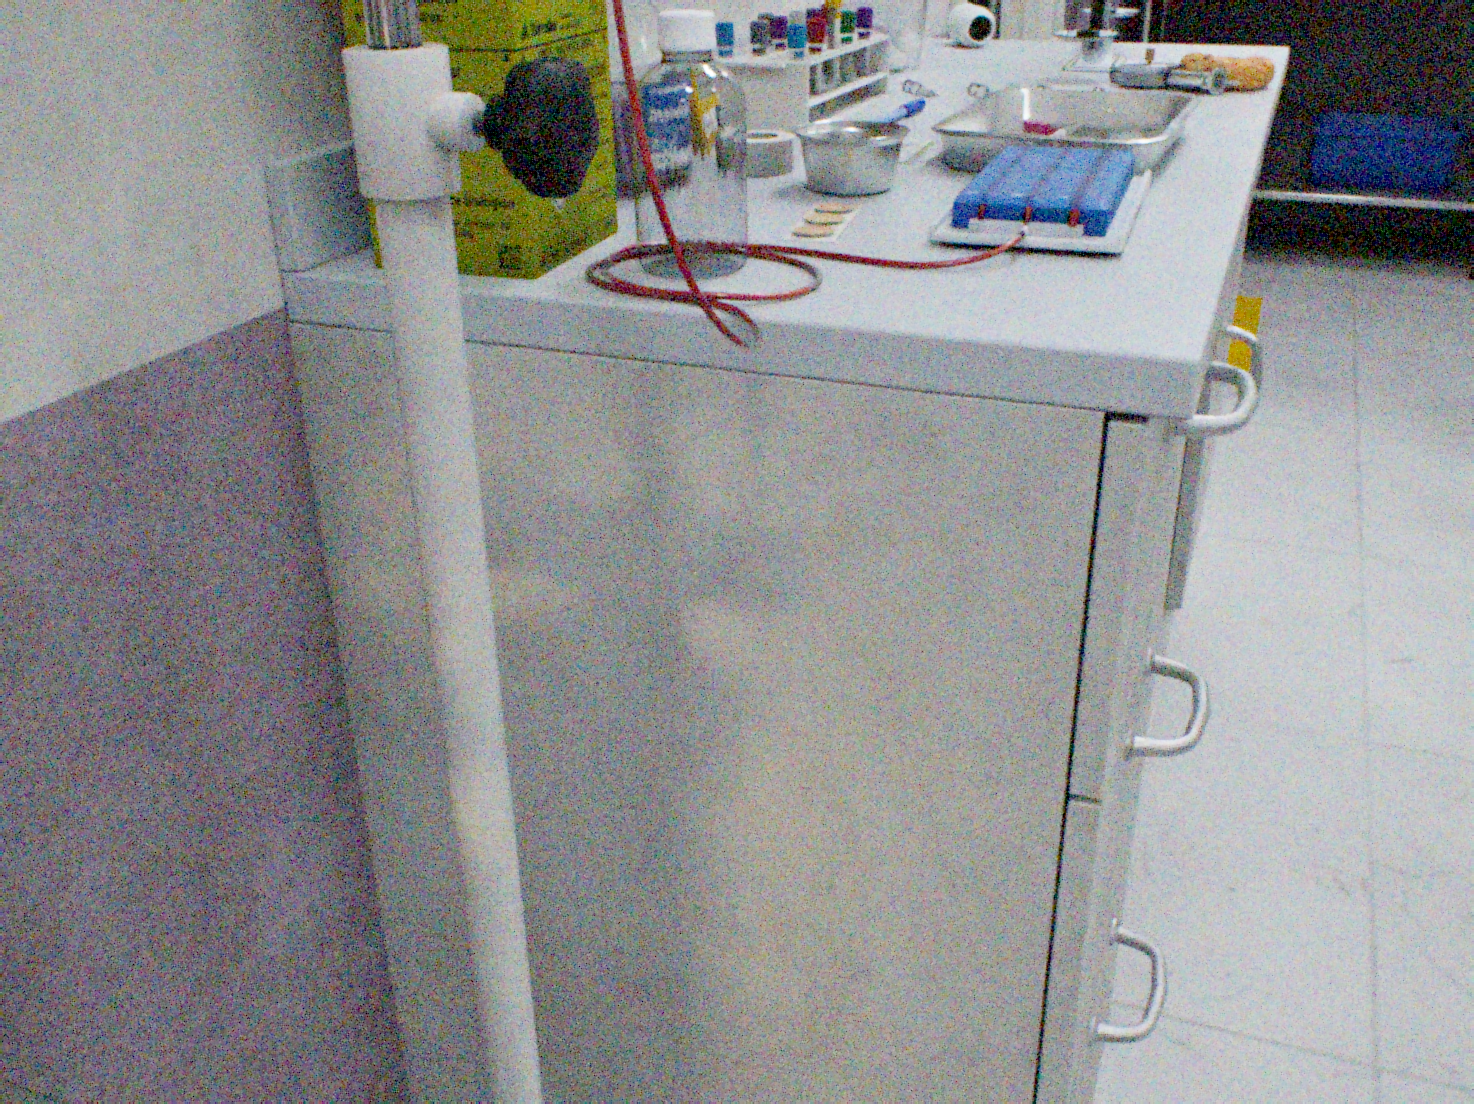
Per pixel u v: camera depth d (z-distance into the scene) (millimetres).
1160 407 639
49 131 631
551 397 758
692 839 852
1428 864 1626
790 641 766
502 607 831
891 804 787
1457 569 2307
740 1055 914
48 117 629
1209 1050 1375
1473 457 2742
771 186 986
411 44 438
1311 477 2664
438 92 441
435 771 909
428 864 948
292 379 814
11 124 612
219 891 819
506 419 774
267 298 784
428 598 518
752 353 703
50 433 656
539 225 761
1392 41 4229
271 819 856
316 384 813
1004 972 806
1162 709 1934
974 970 814
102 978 740
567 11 762
